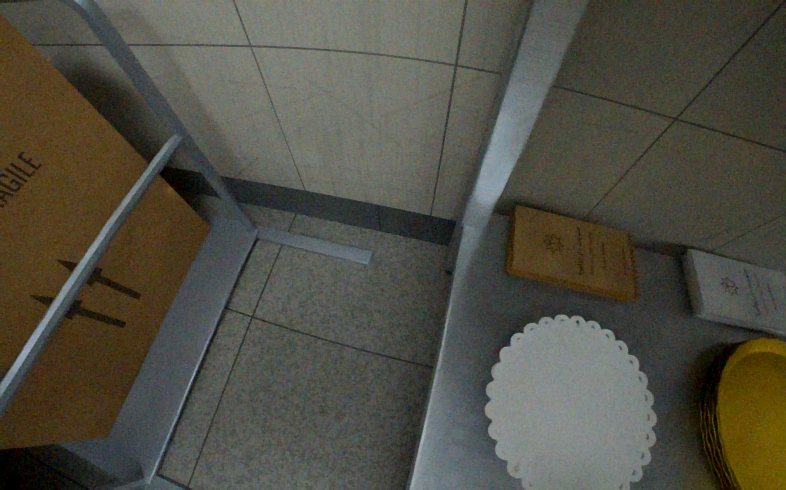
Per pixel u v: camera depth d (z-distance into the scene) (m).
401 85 0.337
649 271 0.402
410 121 0.383
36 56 0.273
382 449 0.473
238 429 0.483
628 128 0.297
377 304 0.592
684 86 0.239
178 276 0.575
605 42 0.232
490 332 0.369
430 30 0.270
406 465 0.461
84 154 0.352
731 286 0.363
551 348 0.342
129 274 0.459
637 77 0.248
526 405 0.313
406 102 0.357
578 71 0.263
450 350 0.360
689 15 0.192
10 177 0.277
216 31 0.314
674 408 0.315
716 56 0.209
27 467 0.435
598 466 0.280
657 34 0.212
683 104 0.253
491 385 0.325
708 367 0.335
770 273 0.372
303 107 0.401
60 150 0.322
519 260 0.387
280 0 0.271
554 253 0.391
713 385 0.309
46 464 0.439
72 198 0.348
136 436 0.453
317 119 0.416
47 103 0.296
